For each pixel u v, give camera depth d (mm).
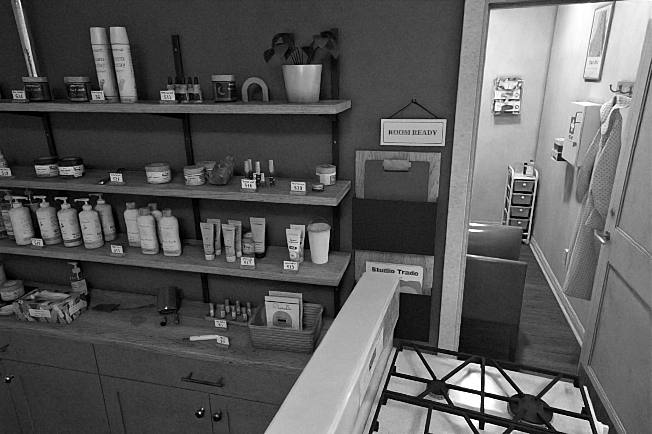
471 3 1338
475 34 1360
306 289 1820
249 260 1564
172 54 1649
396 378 1378
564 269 3573
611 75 2878
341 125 1568
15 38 1802
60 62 1783
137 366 1742
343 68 1505
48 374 1892
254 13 1525
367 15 1434
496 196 5111
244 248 1691
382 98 1502
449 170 1520
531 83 4662
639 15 2543
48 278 2181
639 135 2033
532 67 4615
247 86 1489
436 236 1605
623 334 2075
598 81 3103
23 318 1858
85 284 2021
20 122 1927
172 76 1677
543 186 4427
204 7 1564
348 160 1601
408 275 1650
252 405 1651
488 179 5075
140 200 1895
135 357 1730
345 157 1601
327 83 1535
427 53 1423
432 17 1388
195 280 1955
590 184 2620
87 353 1791
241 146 1694
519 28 4537
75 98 1576
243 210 1780
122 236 1915
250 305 1819
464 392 1315
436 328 1722
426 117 1485
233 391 1654
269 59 1443
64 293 1903
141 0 1616
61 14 1716
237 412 1682
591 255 2691
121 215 1947
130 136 1808
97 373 1813
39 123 1903
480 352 2971
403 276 1656
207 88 1656
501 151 4945
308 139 1616
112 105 1489
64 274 2145
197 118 1705
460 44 1391
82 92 1576
